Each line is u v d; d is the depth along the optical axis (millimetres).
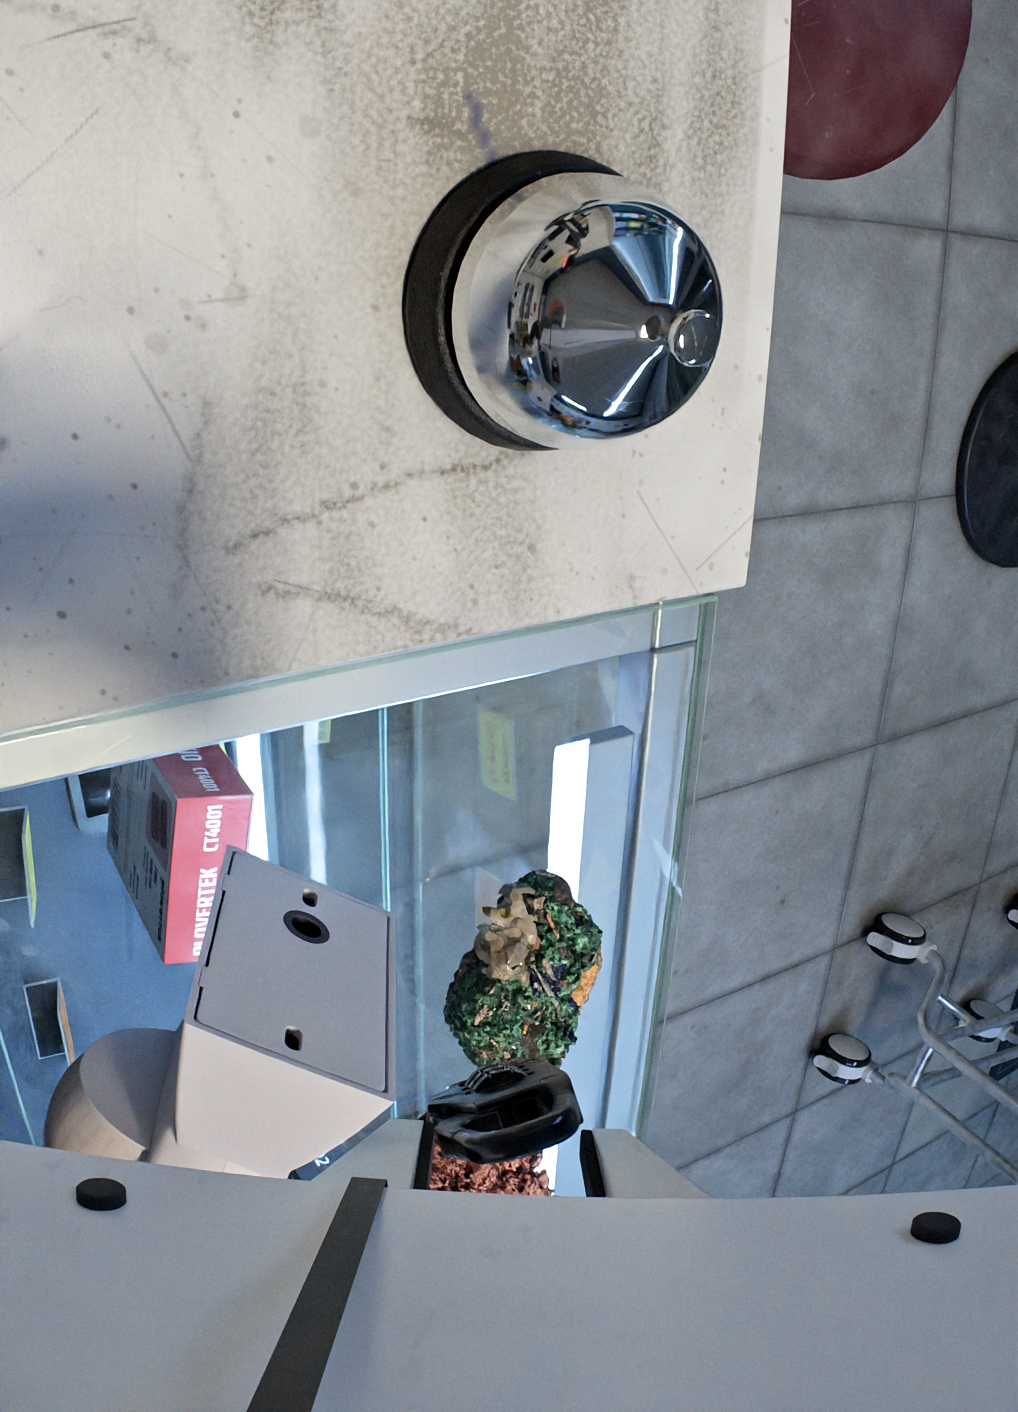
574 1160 504
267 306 281
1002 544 2007
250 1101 274
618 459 356
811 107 682
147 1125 304
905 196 1608
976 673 2159
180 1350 94
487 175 289
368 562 326
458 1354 99
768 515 1716
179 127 250
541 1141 174
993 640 2149
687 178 327
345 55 262
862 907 2264
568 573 364
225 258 270
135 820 506
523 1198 137
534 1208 134
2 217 237
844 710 1987
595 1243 125
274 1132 281
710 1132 2320
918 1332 103
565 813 422
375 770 1537
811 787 2022
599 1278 117
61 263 250
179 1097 275
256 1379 91
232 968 289
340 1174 170
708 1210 135
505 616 358
